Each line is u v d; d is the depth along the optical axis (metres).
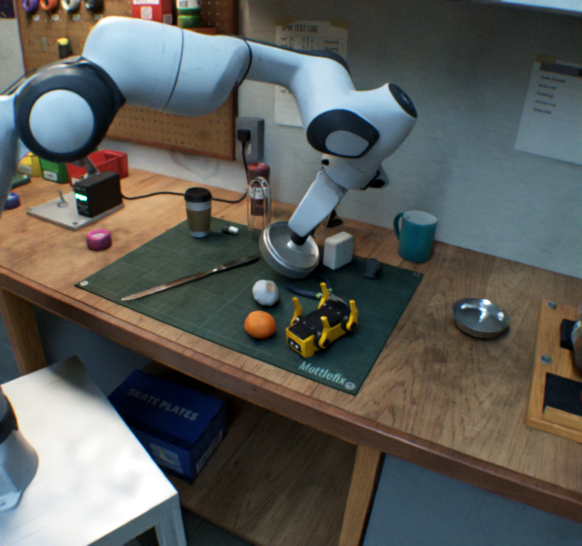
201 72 0.594
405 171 1.186
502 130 1.040
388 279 1.039
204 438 1.415
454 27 0.994
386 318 0.915
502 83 0.998
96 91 0.519
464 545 0.811
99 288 0.956
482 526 0.772
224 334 0.852
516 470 0.622
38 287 0.953
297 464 1.490
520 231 1.115
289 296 0.966
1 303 1.182
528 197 1.074
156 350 0.838
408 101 0.752
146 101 0.603
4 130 0.538
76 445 0.840
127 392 1.511
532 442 0.664
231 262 1.054
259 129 1.288
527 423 0.689
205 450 1.441
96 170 1.275
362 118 0.718
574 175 1.007
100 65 0.548
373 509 0.877
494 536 0.769
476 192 1.127
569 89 0.938
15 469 0.728
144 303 0.920
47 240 1.129
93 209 1.211
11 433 0.728
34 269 1.011
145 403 1.476
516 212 1.102
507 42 0.958
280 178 1.358
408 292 0.998
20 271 1.001
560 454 0.644
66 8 1.374
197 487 1.395
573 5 0.632
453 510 0.786
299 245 0.994
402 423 0.694
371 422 0.695
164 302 0.926
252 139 1.296
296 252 1.013
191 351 0.813
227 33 1.214
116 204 1.281
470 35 0.986
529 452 0.648
